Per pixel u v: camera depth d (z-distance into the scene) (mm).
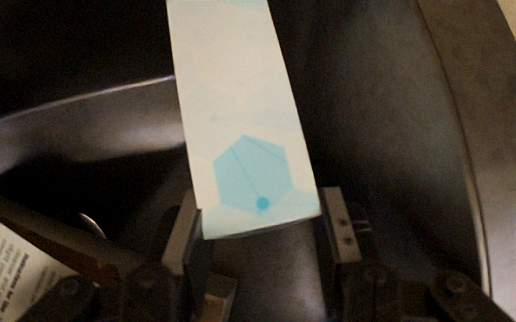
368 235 95
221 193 104
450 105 81
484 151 78
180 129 265
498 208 75
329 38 163
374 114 128
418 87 93
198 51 114
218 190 104
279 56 114
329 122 188
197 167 105
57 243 159
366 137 140
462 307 63
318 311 238
